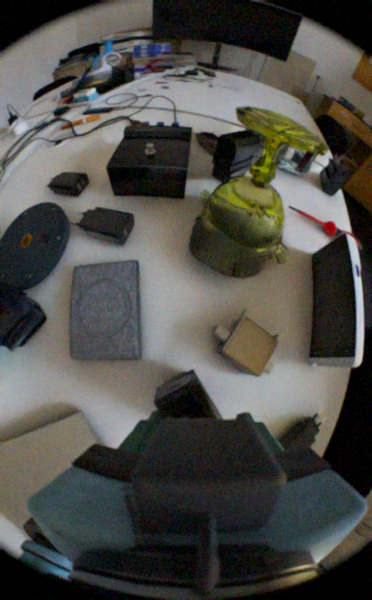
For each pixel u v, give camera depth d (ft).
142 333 0.681
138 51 1.861
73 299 0.625
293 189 0.954
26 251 0.648
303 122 1.431
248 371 0.600
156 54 2.040
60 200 0.809
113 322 0.618
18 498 0.318
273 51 1.278
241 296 0.743
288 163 0.888
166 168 0.656
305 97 2.716
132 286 0.653
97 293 0.638
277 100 1.647
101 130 1.012
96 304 0.628
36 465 0.434
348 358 0.471
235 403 0.638
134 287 0.653
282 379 0.671
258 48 1.361
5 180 0.853
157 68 1.588
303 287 0.779
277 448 0.229
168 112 1.129
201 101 1.233
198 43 1.959
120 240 0.704
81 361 0.635
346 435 0.610
